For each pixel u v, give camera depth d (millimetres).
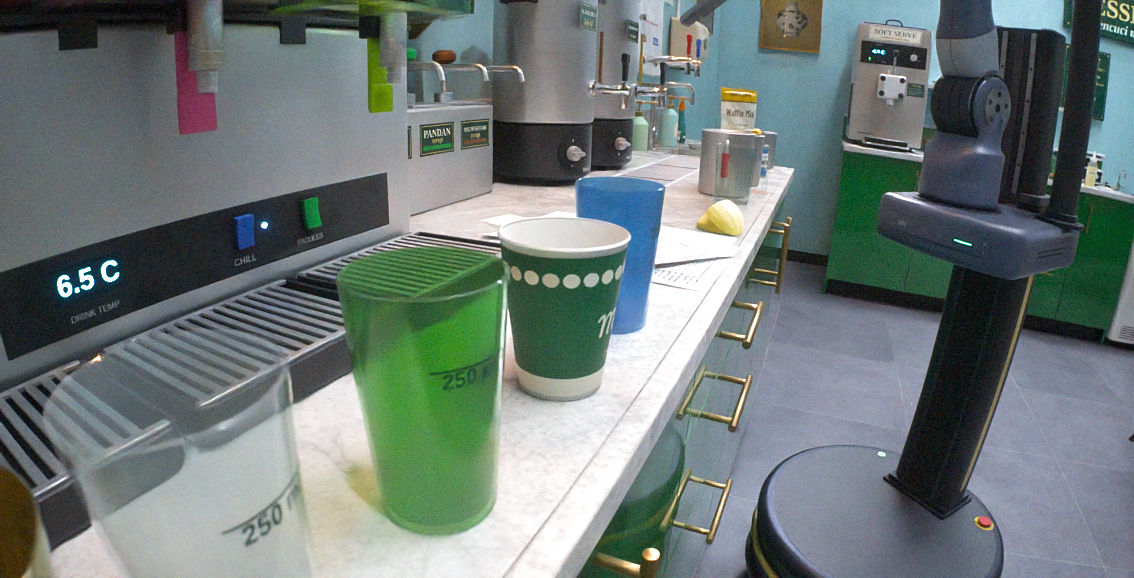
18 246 292
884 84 2874
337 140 555
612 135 1378
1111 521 1319
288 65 479
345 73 545
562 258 340
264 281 503
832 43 3391
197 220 425
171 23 332
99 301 355
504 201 1018
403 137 647
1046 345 2620
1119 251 2428
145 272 388
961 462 1081
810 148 3662
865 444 1836
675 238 797
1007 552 1287
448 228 825
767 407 2080
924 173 882
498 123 1169
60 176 313
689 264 689
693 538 995
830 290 3324
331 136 547
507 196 1063
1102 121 2739
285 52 472
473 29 1231
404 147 652
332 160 555
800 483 1261
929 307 3087
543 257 341
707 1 746
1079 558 1209
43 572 79
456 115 945
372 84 521
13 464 257
